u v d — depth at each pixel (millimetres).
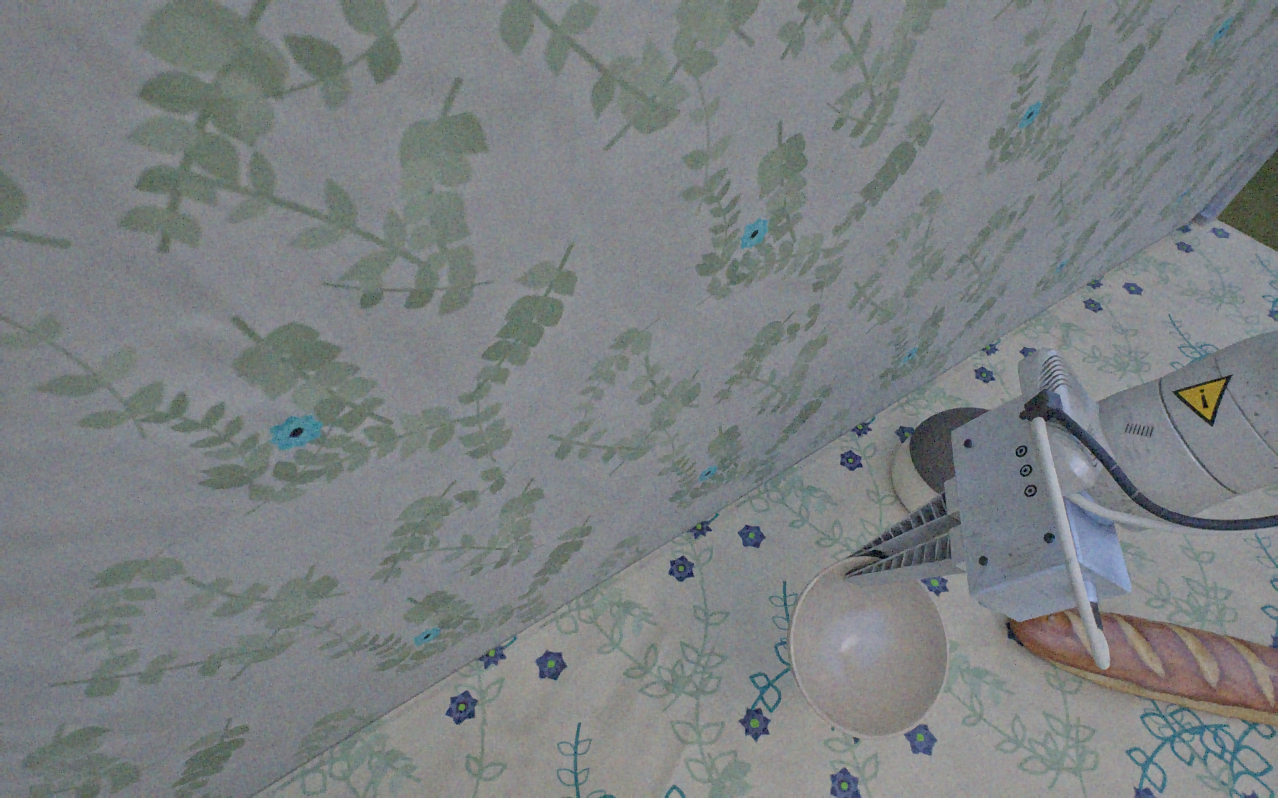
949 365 893
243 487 337
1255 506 799
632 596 697
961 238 635
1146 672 635
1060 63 518
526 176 308
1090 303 997
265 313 280
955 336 825
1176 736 642
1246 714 645
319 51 227
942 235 606
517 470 469
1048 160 629
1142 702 658
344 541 412
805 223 466
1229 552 761
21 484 271
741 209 414
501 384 397
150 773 463
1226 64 724
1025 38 467
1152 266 1055
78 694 371
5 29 183
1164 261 1063
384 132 257
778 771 606
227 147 230
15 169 204
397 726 613
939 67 432
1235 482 341
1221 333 972
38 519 285
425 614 533
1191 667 631
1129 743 635
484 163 291
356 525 408
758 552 733
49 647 336
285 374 306
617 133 321
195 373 280
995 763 619
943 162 518
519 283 350
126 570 330
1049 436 357
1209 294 1021
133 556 327
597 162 326
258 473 336
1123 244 986
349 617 473
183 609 372
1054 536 385
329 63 231
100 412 269
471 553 509
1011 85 499
